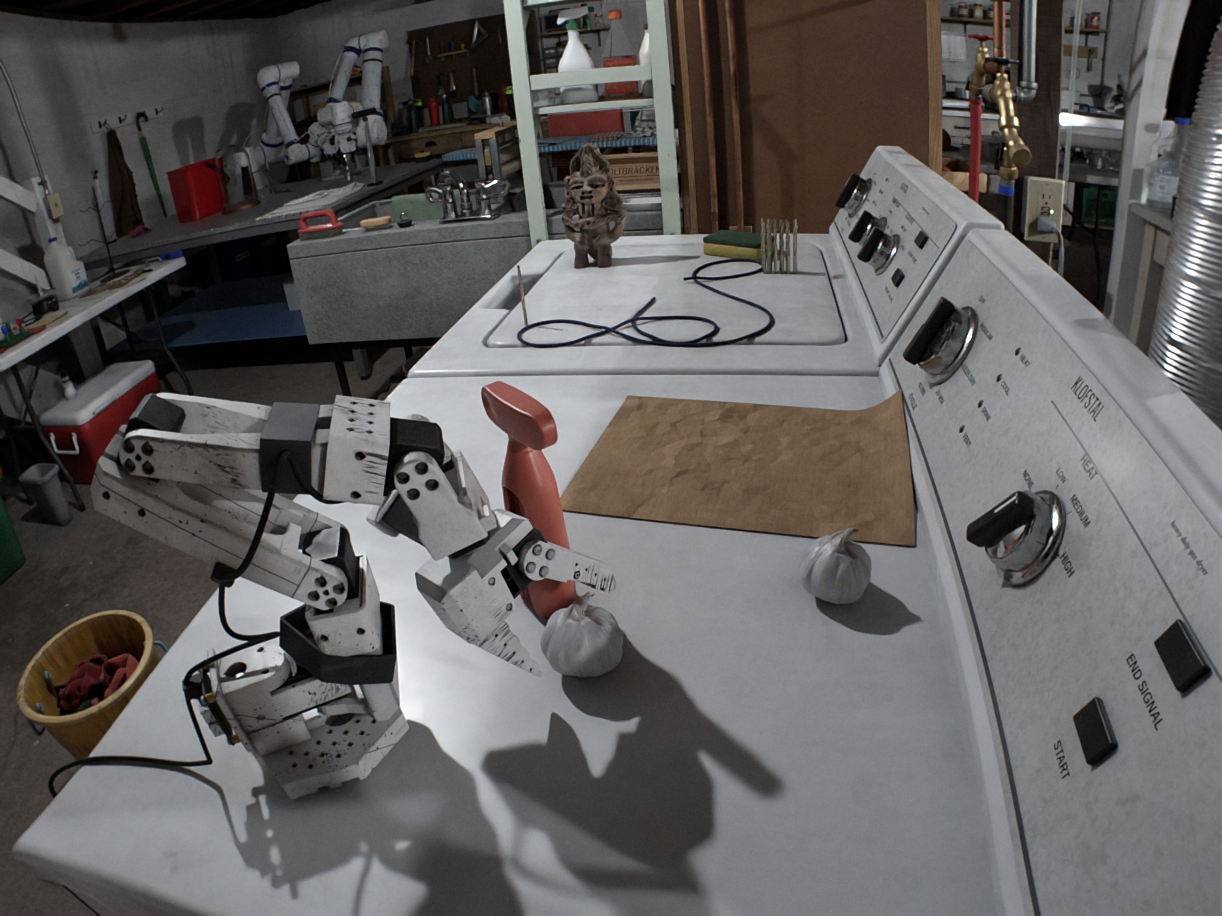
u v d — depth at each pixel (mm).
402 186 3562
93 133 3749
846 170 1743
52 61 3383
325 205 2988
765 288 1068
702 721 421
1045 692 329
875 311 875
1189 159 383
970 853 315
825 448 675
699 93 1713
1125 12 4301
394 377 2496
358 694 414
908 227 881
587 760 403
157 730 423
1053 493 395
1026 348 498
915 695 416
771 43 1614
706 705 431
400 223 2047
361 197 3153
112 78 3820
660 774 390
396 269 2100
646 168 2402
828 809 356
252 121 5422
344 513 651
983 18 4588
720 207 1855
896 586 504
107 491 301
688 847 346
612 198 1194
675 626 494
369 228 2095
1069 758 288
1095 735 274
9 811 1298
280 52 5624
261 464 312
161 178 4461
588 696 446
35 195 2585
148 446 295
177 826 356
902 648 452
